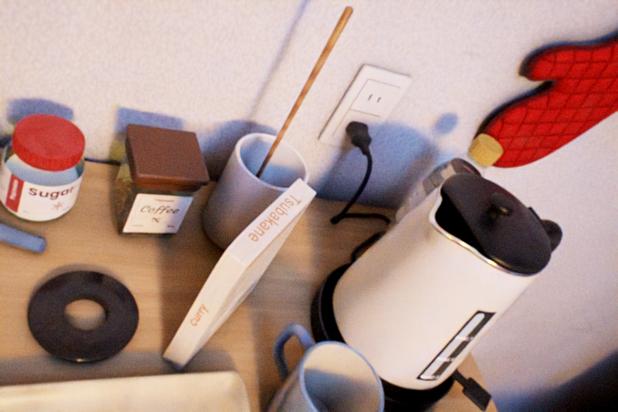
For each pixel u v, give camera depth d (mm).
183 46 614
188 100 666
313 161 785
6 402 468
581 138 875
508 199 544
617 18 719
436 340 576
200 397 541
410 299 566
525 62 738
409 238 568
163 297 604
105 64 611
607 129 872
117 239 627
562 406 1815
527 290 1203
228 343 601
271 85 676
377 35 657
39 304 533
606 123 861
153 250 637
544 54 707
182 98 662
